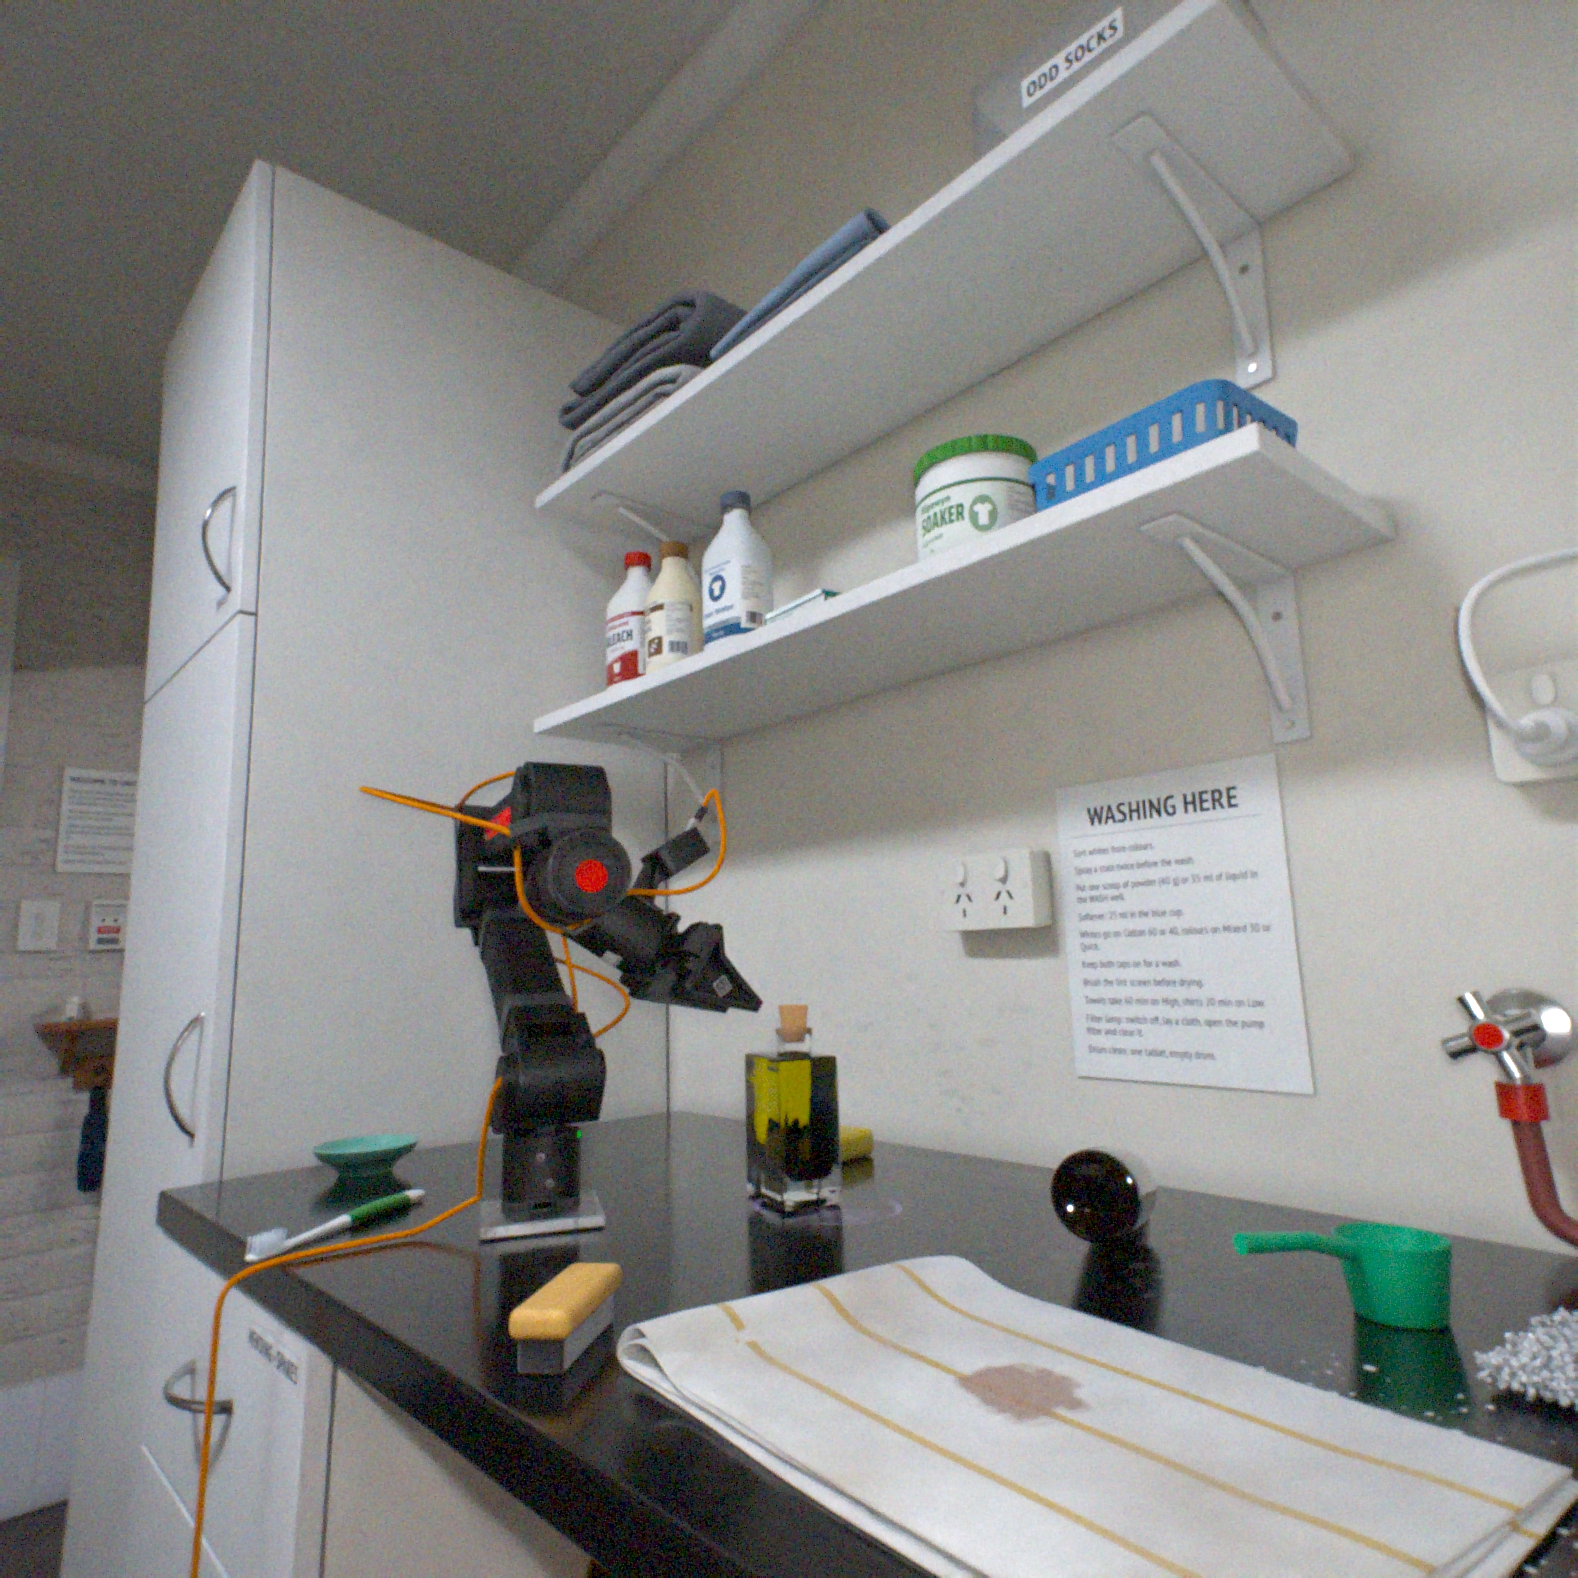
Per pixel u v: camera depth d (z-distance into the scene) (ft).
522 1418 1.523
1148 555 2.619
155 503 8.862
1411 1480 1.245
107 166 5.574
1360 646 2.629
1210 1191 2.798
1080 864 3.168
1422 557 2.543
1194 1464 1.296
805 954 4.087
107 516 8.617
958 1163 3.250
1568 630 2.316
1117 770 3.110
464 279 4.584
